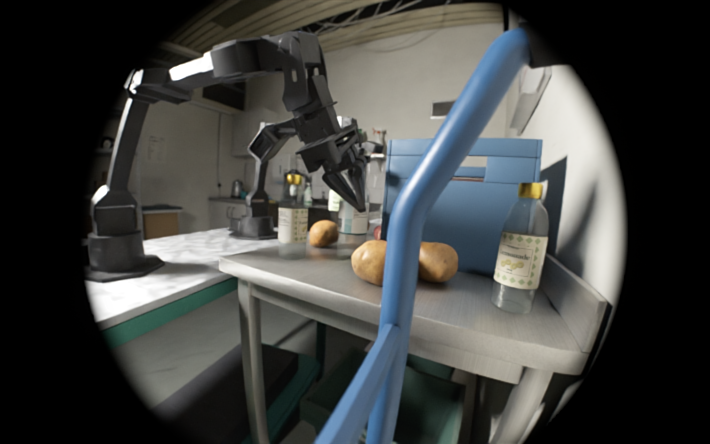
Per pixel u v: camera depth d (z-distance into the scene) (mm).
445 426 644
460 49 1917
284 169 2589
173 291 399
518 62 121
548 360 221
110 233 440
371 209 2384
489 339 249
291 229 470
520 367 265
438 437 675
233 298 2160
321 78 266
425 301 330
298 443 689
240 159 3269
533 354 228
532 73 677
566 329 254
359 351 829
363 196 329
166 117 2324
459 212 467
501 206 430
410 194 158
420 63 2097
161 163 2369
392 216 170
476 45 1850
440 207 483
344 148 273
